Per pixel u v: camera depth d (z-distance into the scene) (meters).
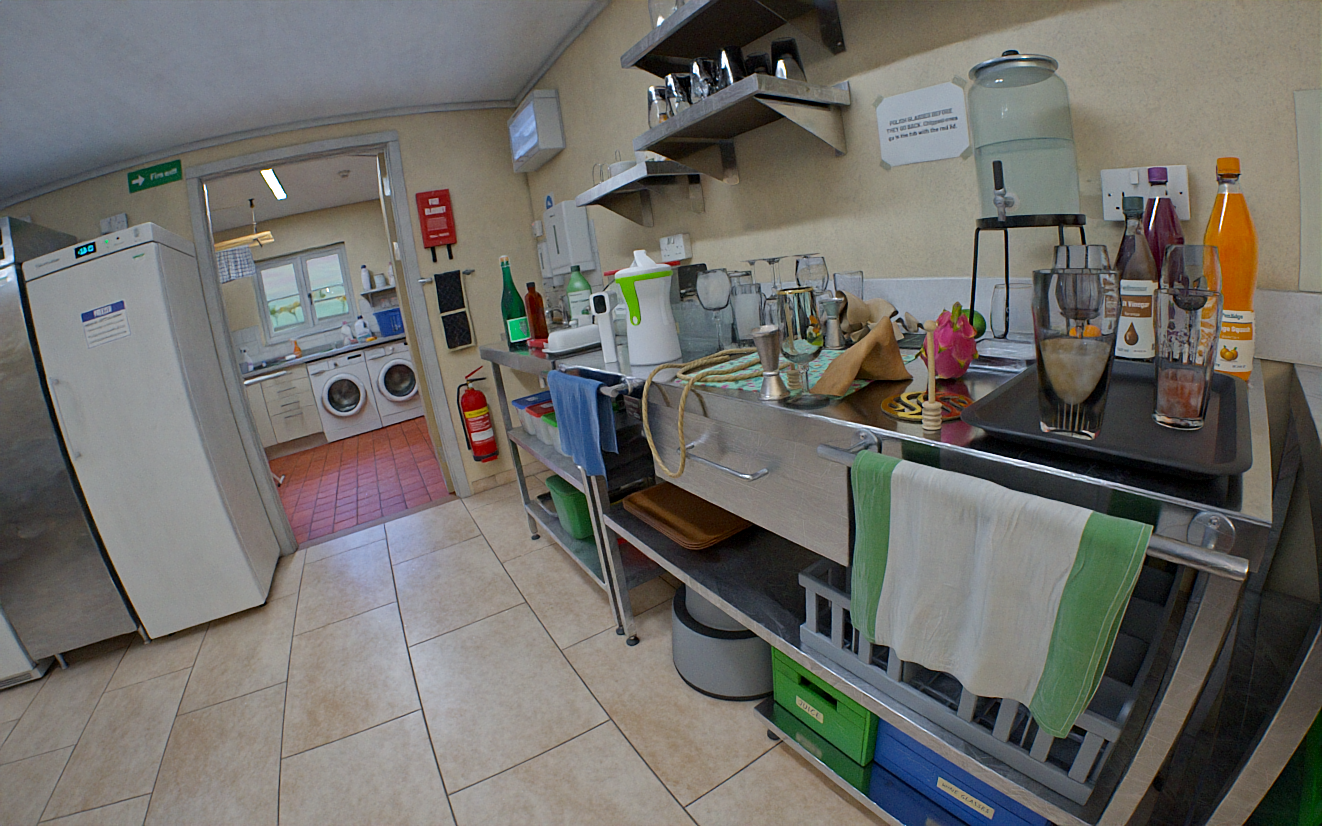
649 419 0.981
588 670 1.460
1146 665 0.430
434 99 2.378
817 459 0.629
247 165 2.011
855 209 1.138
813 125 1.034
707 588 1.018
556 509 1.989
